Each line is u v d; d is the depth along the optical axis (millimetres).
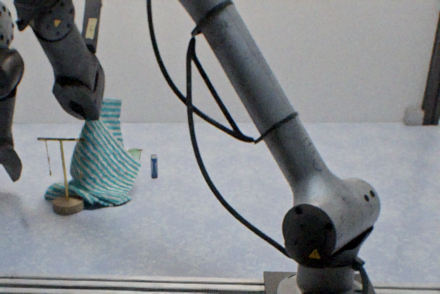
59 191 1059
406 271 802
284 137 605
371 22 1431
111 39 1516
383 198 1051
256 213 1004
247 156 1305
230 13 607
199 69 642
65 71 901
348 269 624
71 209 1021
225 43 608
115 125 1114
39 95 1609
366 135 1434
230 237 919
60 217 1014
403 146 1340
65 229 966
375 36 1446
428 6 1401
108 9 1481
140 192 1115
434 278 782
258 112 611
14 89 958
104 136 1074
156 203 1061
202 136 1469
